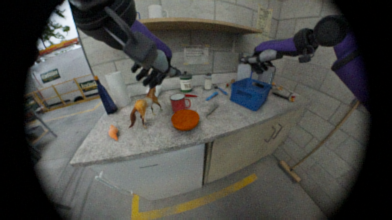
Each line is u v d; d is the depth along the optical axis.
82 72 2.376
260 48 0.333
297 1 0.480
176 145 0.340
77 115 2.000
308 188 0.655
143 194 0.578
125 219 0.582
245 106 0.544
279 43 0.263
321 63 0.502
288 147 0.915
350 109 0.353
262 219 0.585
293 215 0.542
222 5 0.555
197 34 0.639
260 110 0.516
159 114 0.502
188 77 0.663
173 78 0.769
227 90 0.762
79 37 0.383
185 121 0.438
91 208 0.577
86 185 0.746
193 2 0.504
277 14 0.671
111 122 0.443
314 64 0.556
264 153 0.948
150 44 0.053
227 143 0.488
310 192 0.627
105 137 0.354
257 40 0.790
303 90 0.696
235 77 0.933
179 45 0.650
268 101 0.607
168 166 0.425
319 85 0.556
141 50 0.052
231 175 0.981
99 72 0.551
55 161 0.869
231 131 0.399
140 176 0.413
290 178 0.823
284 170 0.905
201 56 0.742
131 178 0.404
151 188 0.539
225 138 0.452
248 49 0.821
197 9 0.537
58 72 2.057
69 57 2.032
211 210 0.704
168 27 0.506
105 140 0.341
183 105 0.496
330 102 0.494
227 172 0.837
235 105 0.566
